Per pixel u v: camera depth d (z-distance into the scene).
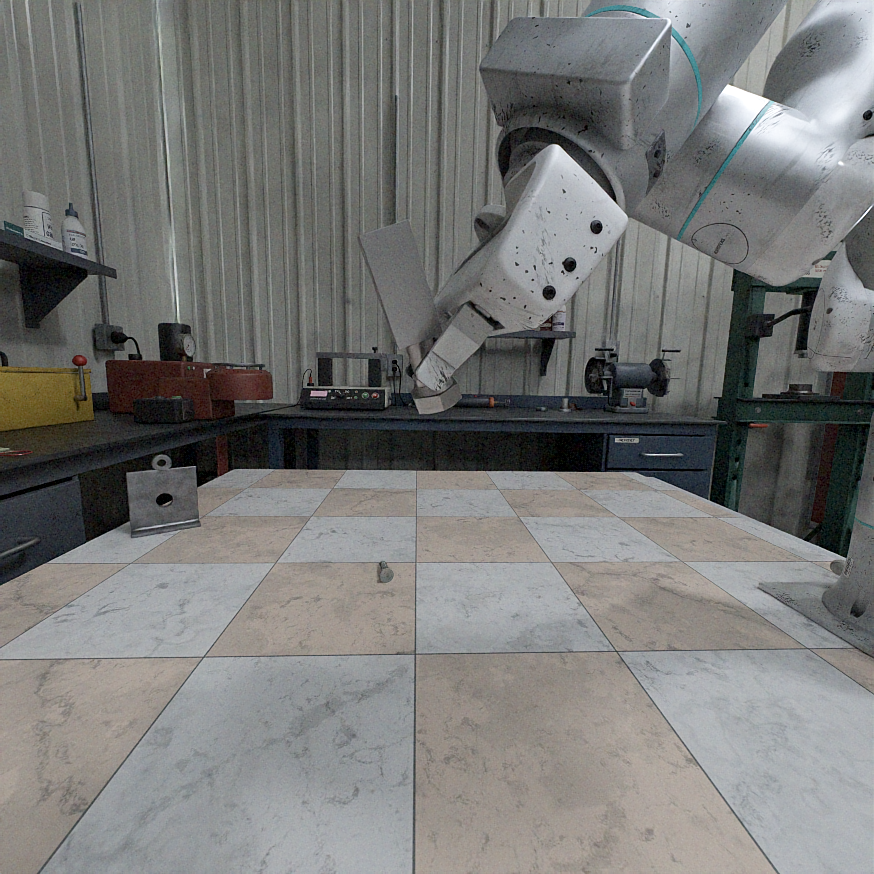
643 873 0.250
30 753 0.320
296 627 0.487
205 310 2.245
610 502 1.016
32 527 0.750
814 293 1.910
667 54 0.193
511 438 2.397
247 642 0.458
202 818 0.276
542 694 0.391
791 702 0.387
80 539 0.855
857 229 0.462
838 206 0.269
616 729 0.353
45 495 0.775
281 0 2.061
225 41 2.080
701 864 0.255
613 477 1.282
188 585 0.579
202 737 0.337
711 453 1.755
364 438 2.379
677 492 1.121
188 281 2.238
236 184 2.172
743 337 1.916
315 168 2.172
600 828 0.275
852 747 0.340
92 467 0.905
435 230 2.230
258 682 0.399
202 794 0.292
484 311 0.226
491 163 2.171
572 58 0.204
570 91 0.207
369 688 0.394
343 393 1.880
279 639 0.464
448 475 1.266
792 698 0.392
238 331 2.281
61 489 0.809
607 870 0.251
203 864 0.250
